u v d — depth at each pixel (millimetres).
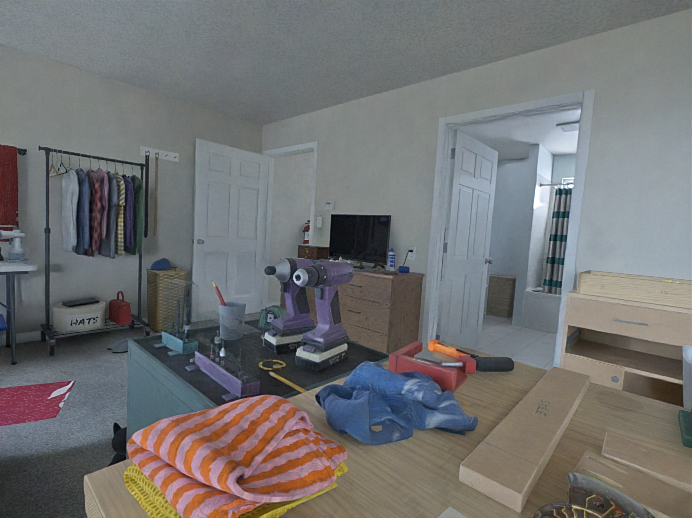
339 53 2619
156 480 310
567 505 334
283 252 5044
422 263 3027
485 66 2645
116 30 2495
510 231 5610
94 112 3289
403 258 3156
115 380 2459
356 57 2662
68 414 2004
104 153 3376
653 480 382
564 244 4558
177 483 301
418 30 2264
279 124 4354
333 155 3732
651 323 1668
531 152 4693
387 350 2725
